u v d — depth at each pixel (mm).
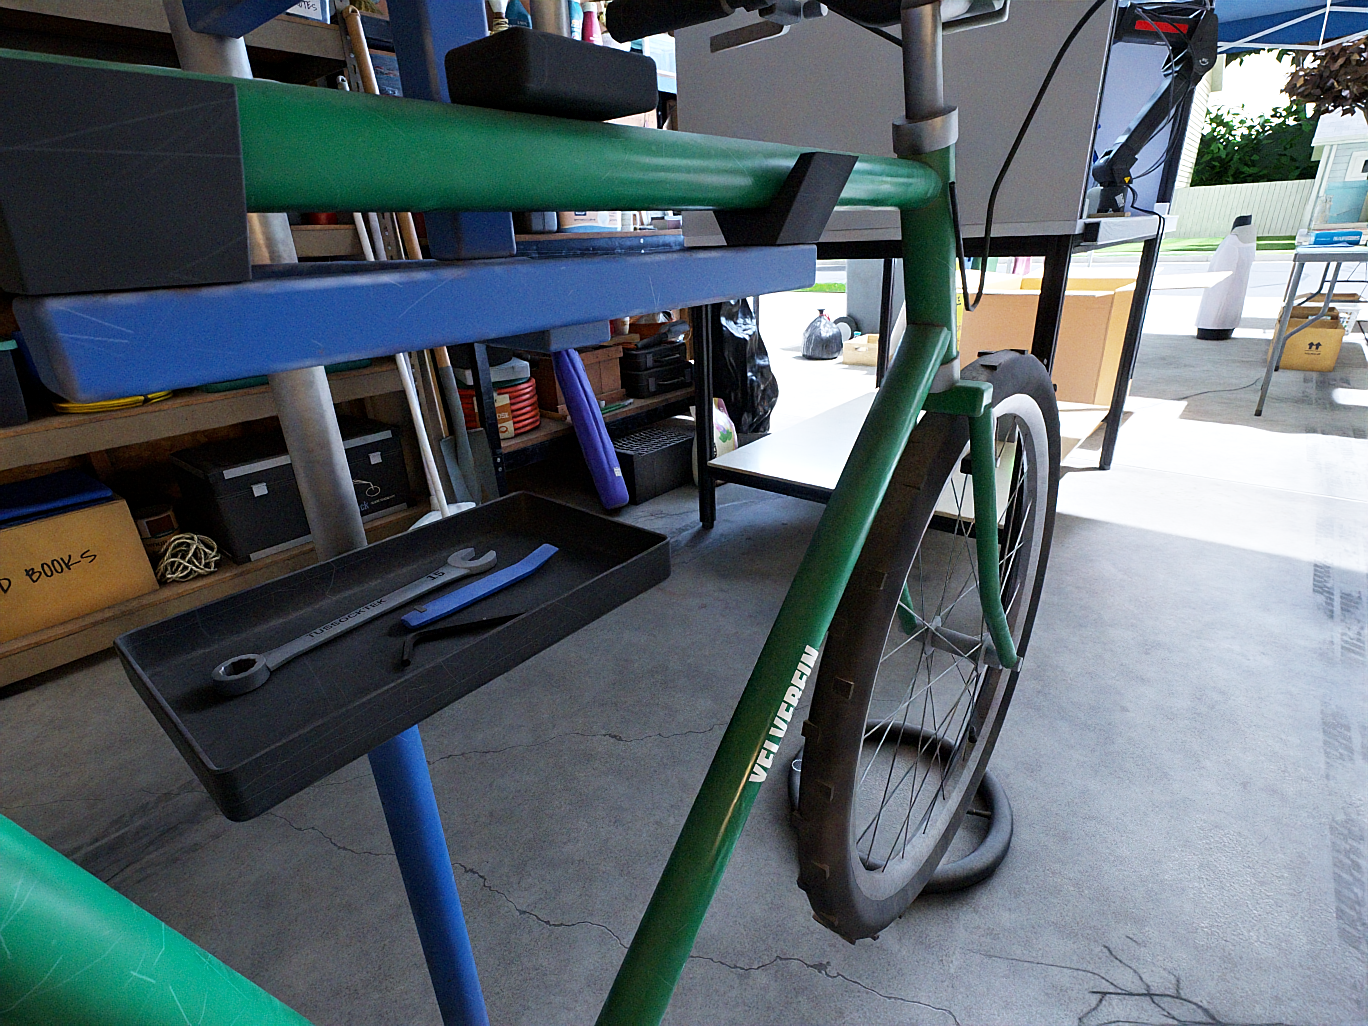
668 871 402
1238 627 1539
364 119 167
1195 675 1386
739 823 407
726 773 410
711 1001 835
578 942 913
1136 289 2292
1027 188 1303
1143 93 2158
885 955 879
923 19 386
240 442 1987
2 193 117
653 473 2432
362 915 963
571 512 525
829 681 513
